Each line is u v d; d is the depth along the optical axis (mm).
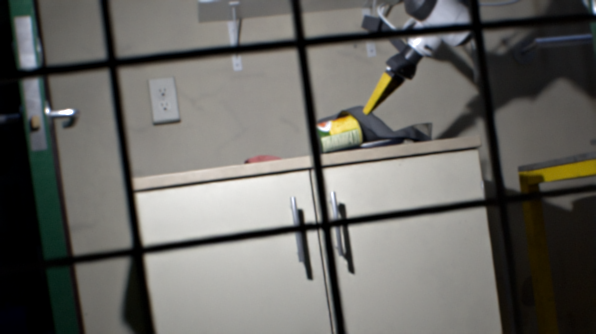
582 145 2625
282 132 2443
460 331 2010
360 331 1963
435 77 2529
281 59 2439
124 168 227
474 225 2012
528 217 2313
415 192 1983
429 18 1928
